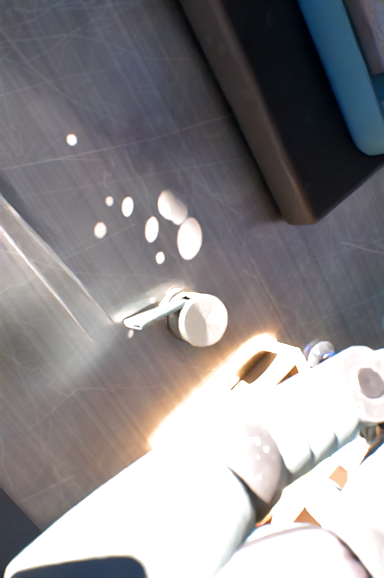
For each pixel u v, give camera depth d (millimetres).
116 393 270
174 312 270
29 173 238
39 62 237
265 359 316
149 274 275
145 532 70
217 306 268
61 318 252
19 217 229
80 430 262
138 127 265
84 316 258
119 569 66
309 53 276
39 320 246
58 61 241
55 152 244
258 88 262
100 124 254
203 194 288
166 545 69
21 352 243
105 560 67
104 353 265
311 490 168
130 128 262
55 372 253
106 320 264
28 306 243
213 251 295
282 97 269
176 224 281
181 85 275
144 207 270
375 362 106
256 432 88
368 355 107
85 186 253
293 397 97
